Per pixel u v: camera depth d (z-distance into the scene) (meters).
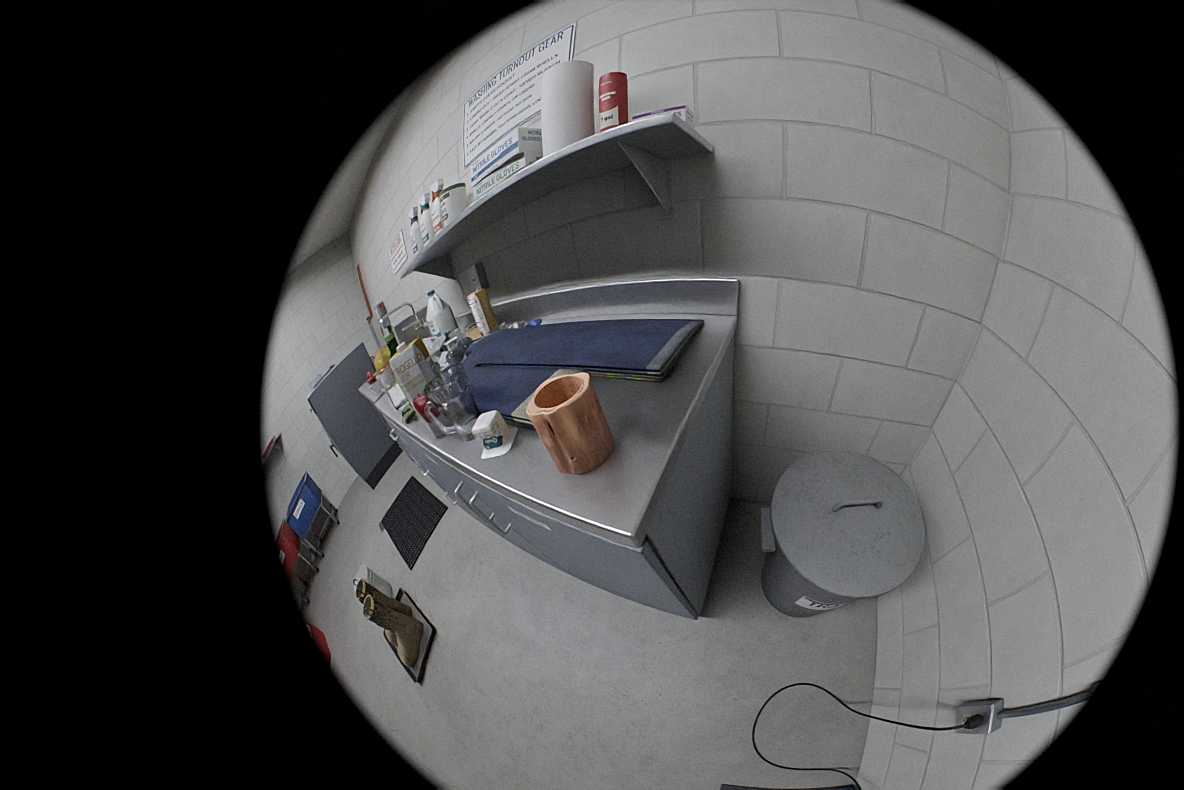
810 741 0.460
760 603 0.912
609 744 0.441
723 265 0.607
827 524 0.545
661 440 0.335
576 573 0.730
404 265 0.671
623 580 0.499
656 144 0.323
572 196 0.511
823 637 0.780
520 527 0.484
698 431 0.480
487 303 0.679
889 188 0.371
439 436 0.344
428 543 0.923
